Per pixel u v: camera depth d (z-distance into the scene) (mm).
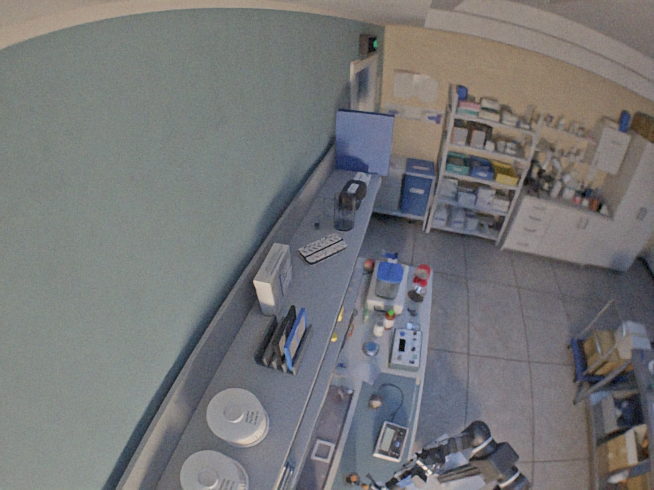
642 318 2368
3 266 201
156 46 357
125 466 389
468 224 3546
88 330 341
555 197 2820
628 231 2584
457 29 2129
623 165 2379
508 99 2770
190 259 591
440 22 2137
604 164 2512
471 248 3504
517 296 2877
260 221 897
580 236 2888
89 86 272
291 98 917
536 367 2192
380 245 3555
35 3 118
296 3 716
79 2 182
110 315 387
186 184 534
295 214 1085
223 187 665
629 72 1615
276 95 811
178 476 458
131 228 416
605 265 3007
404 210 3690
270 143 852
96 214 341
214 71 519
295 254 1025
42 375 250
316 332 787
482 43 2475
